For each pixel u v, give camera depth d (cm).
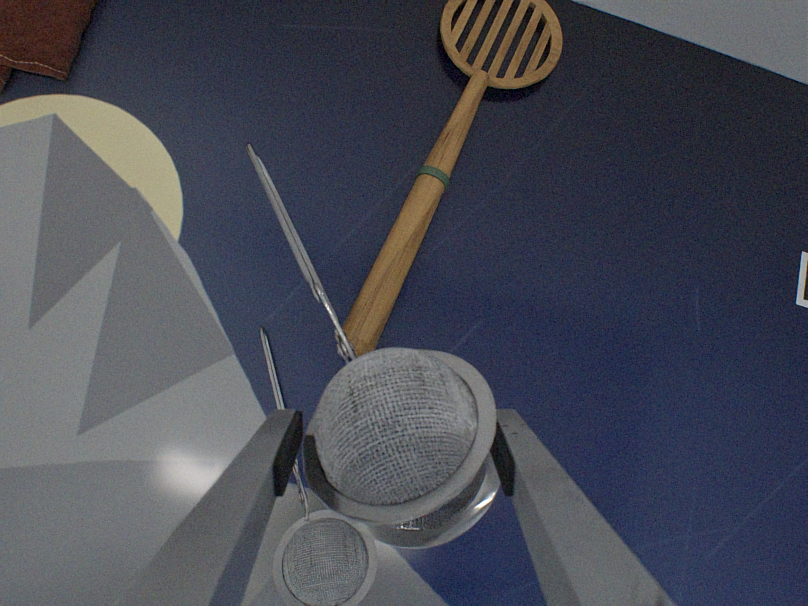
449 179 38.3
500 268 40.2
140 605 8.8
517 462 13.5
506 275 40.1
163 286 37.4
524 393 38.6
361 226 39.7
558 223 41.4
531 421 38.3
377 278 35.2
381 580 35.3
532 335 39.5
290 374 37.2
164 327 36.9
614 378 39.5
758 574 37.9
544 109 43.1
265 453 14.0
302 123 40.8
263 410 36.5
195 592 9.1
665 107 44.4
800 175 44.5
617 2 44.3
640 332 40.4
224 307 37.6
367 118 41.4
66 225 37.5
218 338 37.1
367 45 42.6
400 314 38.8
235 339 37.2
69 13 38.8
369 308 34.5
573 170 42.4
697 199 43.0
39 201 37.6
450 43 42.3
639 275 41.3
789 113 45.6
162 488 34.9
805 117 45.7
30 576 33.1
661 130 43.9
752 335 41.3
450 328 38.9
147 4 41.3
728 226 42.9
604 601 8.9
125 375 36.0
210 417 36.1
